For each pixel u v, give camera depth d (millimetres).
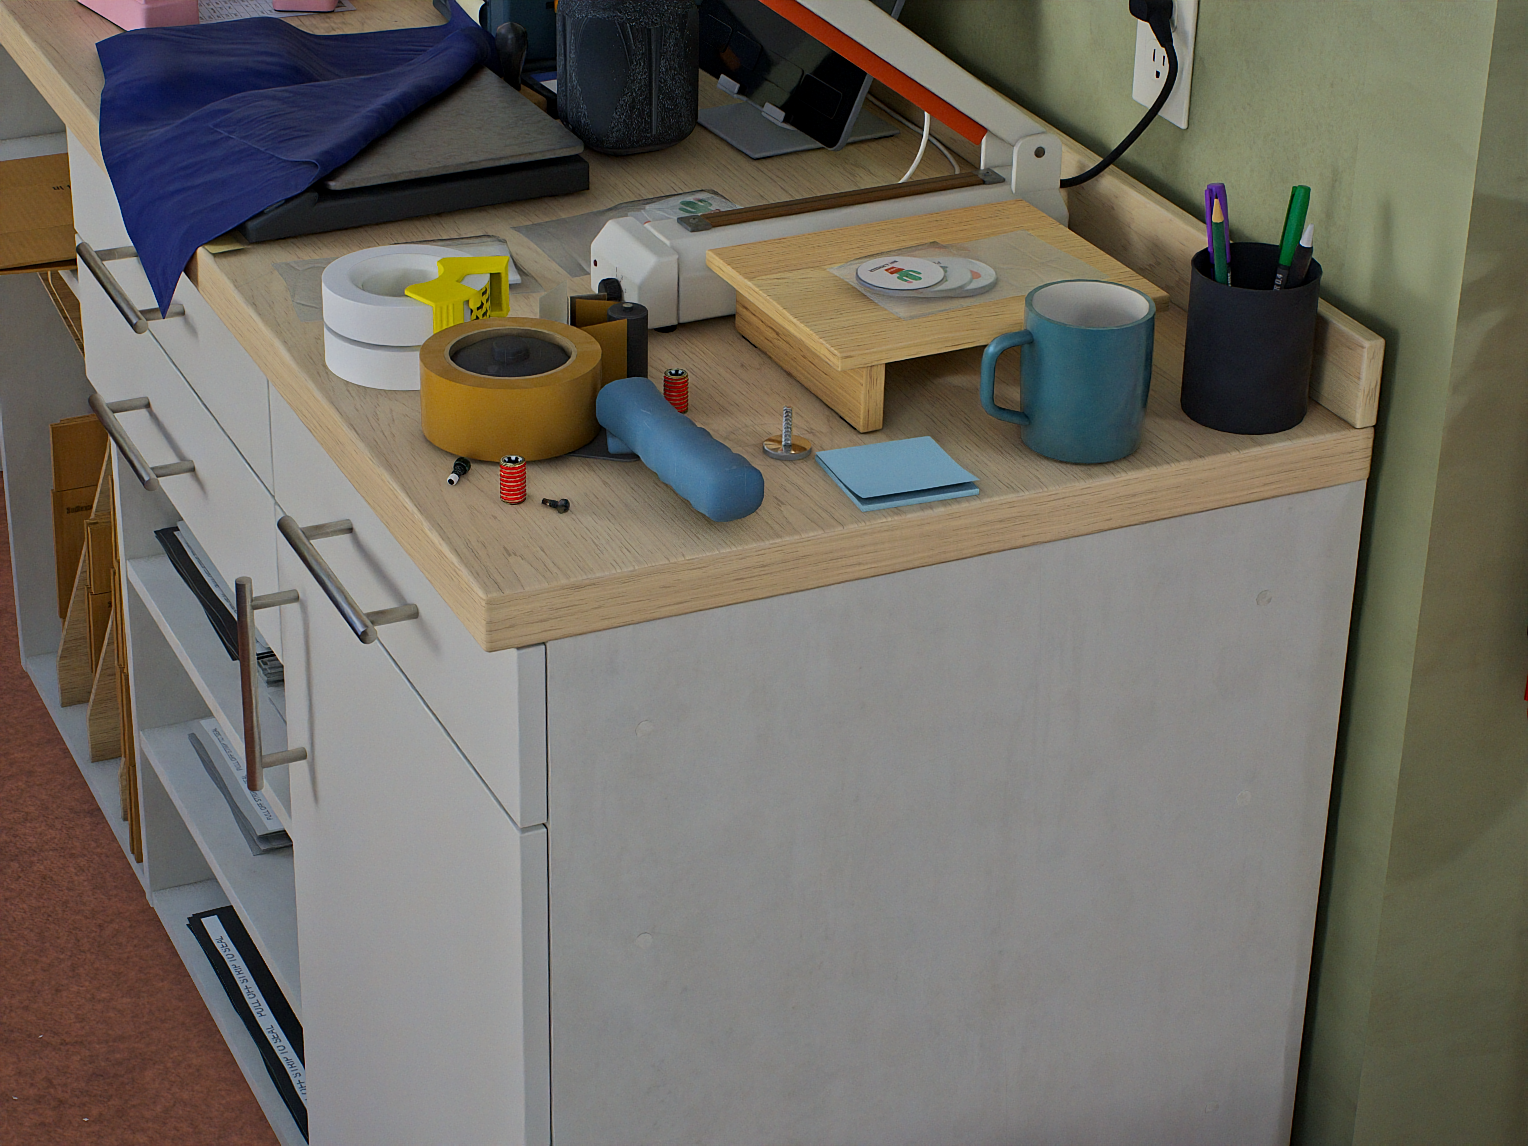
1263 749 2155
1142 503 2016
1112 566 2033
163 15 2692
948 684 2017
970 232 2189
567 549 1896
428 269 2136
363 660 2173
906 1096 2152
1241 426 2052
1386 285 2069
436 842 2092
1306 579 2106
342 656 2220
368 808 2228
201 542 2539
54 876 3246
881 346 2016
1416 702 2133
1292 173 2144
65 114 2614
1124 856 2143
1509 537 2105
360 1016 2348
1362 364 2046
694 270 2167
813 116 2452
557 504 1936
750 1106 2097
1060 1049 2194
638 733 1932
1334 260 2118
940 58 2207
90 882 3238
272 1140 2876
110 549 3191
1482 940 2259
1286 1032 2280
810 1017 2086
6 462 3356
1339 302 2121
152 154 2434
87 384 3358
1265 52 2148
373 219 2329
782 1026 2080
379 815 2205
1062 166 2349
